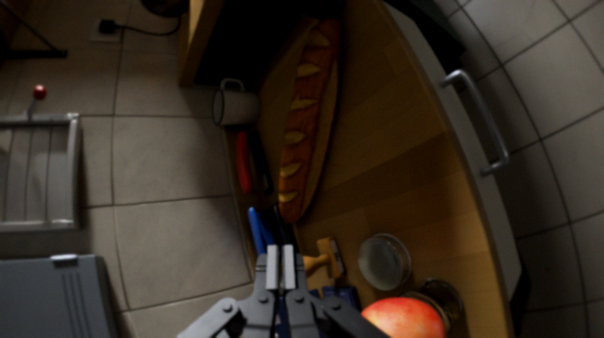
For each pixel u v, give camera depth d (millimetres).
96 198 385
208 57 515
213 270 459
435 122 239
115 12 544
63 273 251
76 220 330
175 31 591
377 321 162
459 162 220
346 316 108
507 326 167
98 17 509
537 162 636
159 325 357
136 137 475
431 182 244
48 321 208
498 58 723
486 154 789
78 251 330
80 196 368
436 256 236
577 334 436
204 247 469
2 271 192
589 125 488
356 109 327
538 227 624
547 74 588
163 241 429
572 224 528
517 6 629
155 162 481
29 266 222
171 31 629
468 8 784
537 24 586
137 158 461
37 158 316
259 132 555
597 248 448
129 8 575
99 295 270
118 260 368
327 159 377
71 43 445
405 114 268
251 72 610
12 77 335
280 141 484
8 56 331
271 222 491
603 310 385
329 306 114
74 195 336
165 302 383
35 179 304
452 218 224
